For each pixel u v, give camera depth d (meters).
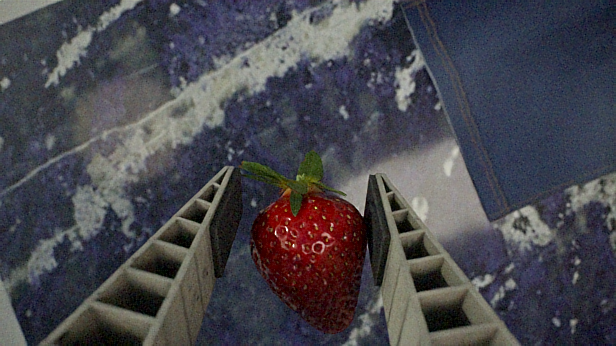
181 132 0.311
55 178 0.314
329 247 0.101
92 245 0.314
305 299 0.105
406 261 0.083
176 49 0.309
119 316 0.068
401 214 0.101
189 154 0.311
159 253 0.087
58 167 0.313
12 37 0.312
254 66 0.309
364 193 0.309
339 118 0.308
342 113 0.308
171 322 0.071
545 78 0.300
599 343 0.308
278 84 0.309
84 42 0.311
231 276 0.313
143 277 0.077
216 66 0.309
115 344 0.074
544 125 0.303
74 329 0.066
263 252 0.105
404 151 0.308
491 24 0.299
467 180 0.307
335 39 0.307
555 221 0.307
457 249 0.309
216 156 0.311
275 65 0.308
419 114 0.307
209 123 0.310
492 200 0.305
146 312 0.083
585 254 0.307
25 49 0.312
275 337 0.313
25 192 0.314
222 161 0.311
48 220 0.315
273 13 0.307
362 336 0.312
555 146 0.303
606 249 0.307
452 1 0.302
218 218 0.097
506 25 0.297
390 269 0.092
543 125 0.303
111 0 0.310
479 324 0.073
